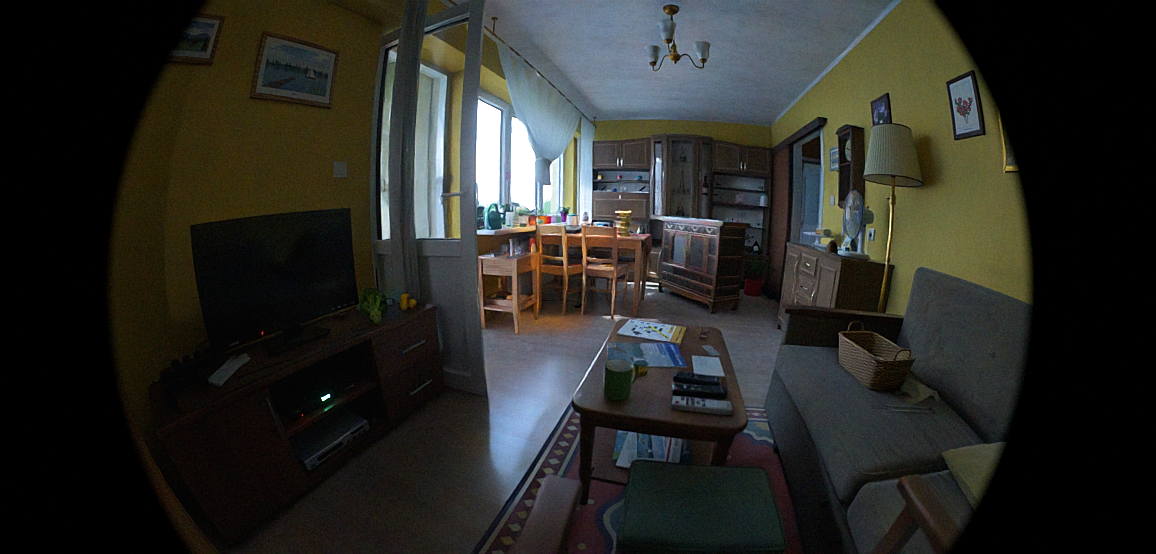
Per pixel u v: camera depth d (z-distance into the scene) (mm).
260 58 723
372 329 1190
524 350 2299
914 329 948
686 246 3449
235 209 834
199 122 575
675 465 722
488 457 1216
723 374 986
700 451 1011
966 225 708
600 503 986
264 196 959
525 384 1832
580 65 2786
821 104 2198
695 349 1202
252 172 878
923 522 189
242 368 726
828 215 2336
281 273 925
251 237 785
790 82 2414
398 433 1296
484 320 2672
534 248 2775
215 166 702
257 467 621
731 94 3114
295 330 1009
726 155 3978
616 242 2834
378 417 1278
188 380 537
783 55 1943
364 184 1504
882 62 1114
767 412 1324
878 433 596
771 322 2847
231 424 564
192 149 581
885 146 1046
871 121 1443
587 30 2087
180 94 446
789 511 817
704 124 4279
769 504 543
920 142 973
